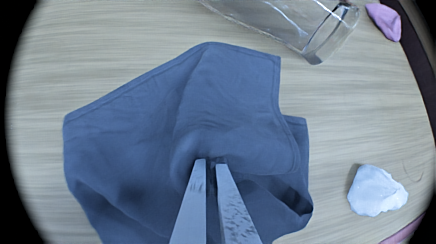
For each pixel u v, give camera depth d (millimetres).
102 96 155
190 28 193
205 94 146
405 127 216
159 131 140
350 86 214
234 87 172
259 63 195
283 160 120
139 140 146
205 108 135
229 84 169
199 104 137
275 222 97
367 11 272
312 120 189
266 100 181
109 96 155
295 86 197
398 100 226
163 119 144
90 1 180
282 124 156
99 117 148
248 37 204
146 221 127
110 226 124
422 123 226
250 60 194
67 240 118
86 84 155
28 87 143
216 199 98
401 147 205
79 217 126
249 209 95
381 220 172
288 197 133
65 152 127
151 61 173
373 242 163
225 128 110
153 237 131
